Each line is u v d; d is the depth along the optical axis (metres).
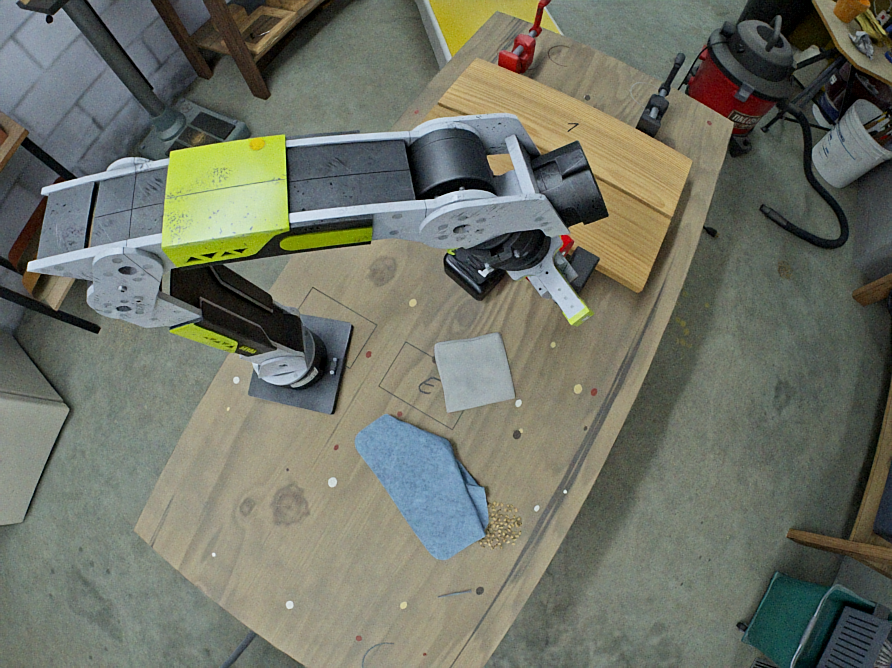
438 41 1.522
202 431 0.620
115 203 0.206
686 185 0.729
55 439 1.266
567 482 0.603
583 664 1.143
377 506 0.596
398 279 0.681
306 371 0.565
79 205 0.200
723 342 1.408
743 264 1.485
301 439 0.619
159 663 1.111
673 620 1.172
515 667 1.146
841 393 1.353
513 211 0.259
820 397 1.351
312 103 1.670
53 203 0.196
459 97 0.690
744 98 1.259
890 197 1.323
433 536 0.581
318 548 0.579
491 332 0.659
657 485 1.291
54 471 1.278
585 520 1.268
